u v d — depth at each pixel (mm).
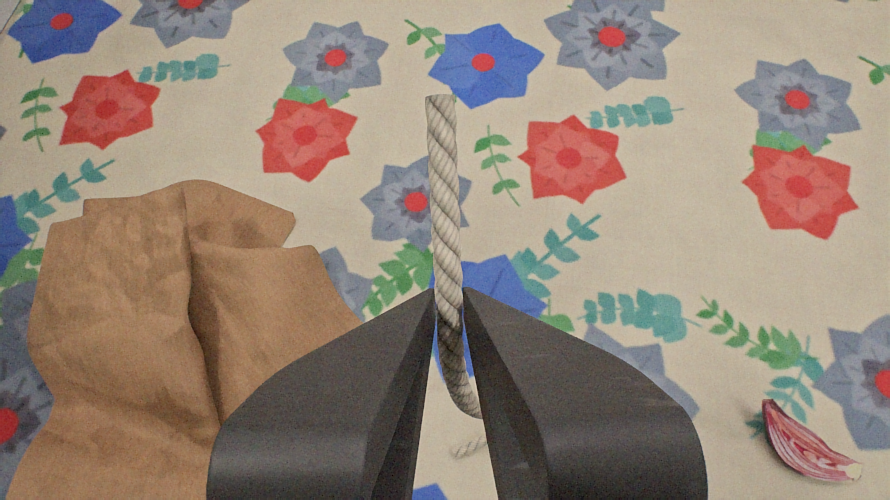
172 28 506
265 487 69
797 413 357
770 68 470
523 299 393
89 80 484
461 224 418
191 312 367
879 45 476
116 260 343
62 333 342
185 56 492
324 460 69
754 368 369
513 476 106
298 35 499
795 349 374
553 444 69
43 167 448
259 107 467
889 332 377
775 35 484
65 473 315
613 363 88
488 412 116
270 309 353
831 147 437
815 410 357
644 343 378
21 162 451
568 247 408
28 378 379
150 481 325
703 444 351
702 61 475
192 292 363
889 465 344
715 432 353
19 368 382
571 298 392
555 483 68
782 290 390
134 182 440
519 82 471
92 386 351
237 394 353
